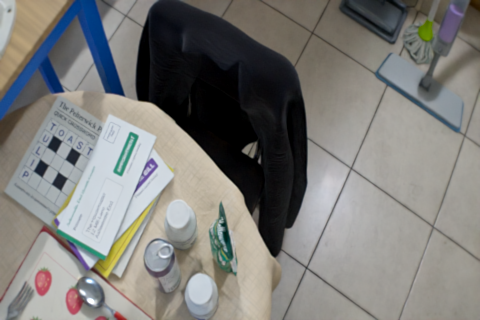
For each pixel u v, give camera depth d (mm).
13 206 938
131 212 922
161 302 884
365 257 1706
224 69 1030
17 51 837
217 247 858
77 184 942
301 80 1927
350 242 1723
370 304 1654
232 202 938
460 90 1924
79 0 906
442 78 1940
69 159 963
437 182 1796
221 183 950
